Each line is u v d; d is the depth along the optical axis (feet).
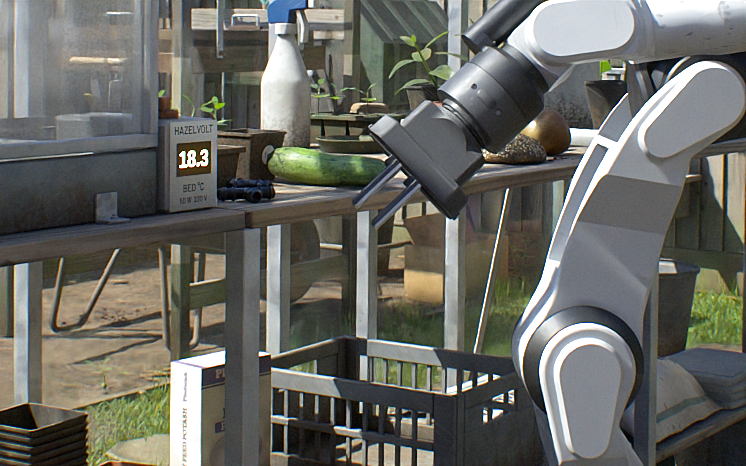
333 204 6.133
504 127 5.146
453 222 10.718
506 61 5.155
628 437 9.233
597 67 9.683
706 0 5.262
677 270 11.669
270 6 8.637
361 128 8.751
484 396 8.064
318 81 8.977
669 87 6.072
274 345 9.165
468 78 5.164
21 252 4.849
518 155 7.682
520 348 6.275
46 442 6.783
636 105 6.339
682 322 11.247
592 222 6.171
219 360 7.974
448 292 10.756
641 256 6.188
